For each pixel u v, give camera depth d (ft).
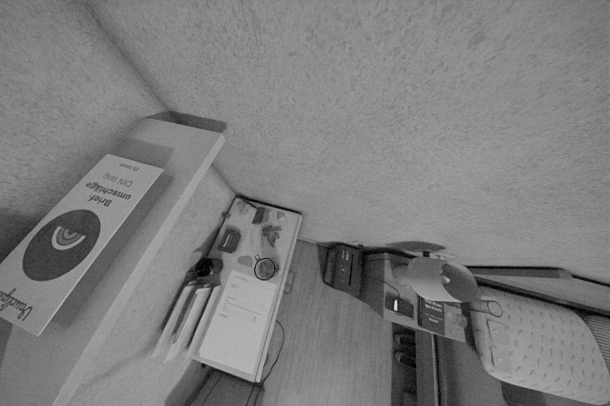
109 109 0.788
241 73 0.728
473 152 0.771
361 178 1.225
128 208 0.617
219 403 2.764
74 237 0.563
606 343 2.251
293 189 1.742
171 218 0.701
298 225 2.268
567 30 0.381
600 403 1.958
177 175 0.772
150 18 0.612
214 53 0.677
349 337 3.774
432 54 0.502
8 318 0.453
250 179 1.806
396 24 0.465
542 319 2.257
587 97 0.478
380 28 0.482
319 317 3.937
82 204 0.620
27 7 0.496
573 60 0.421
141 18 0.620
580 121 0.537
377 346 3.709
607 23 0.351
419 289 2.054
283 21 0.527
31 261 0.524
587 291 1.801
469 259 2.311
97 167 0.698
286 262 2.137
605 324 2.354
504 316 2.300
